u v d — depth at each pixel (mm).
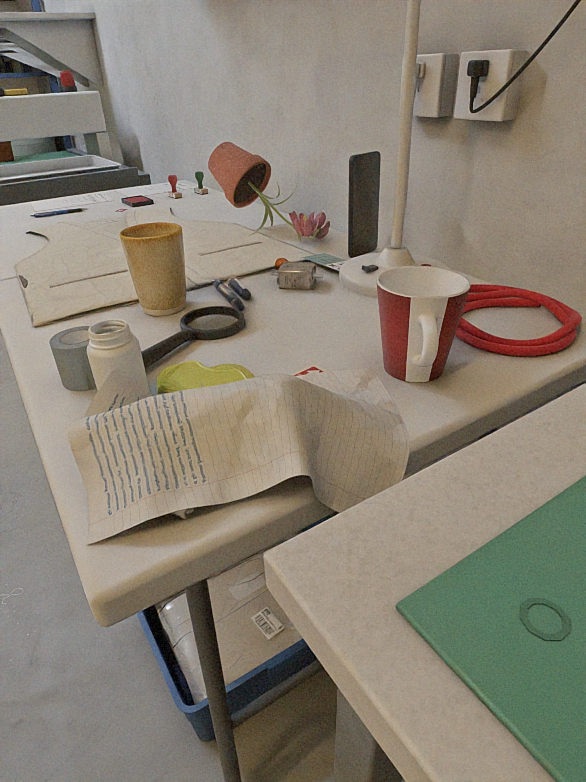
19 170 1865
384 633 223
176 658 1023
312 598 239
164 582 336
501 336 599
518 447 330
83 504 381
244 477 379
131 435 381
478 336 578
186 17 1392
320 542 268
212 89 1398
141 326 656
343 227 1101
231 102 1333
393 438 430
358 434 415
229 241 966
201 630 550
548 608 224
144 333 637
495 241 786
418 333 476
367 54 882
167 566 333
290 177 1212
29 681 991
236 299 688
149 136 1939
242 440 383
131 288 765
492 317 646
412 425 454
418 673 207
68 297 741
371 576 249
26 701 958
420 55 750
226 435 385
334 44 942
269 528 371
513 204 739
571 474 306
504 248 777
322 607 235
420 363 466
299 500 381
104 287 772
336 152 1040
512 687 196
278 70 1115
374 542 267
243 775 845
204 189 1399
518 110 685
